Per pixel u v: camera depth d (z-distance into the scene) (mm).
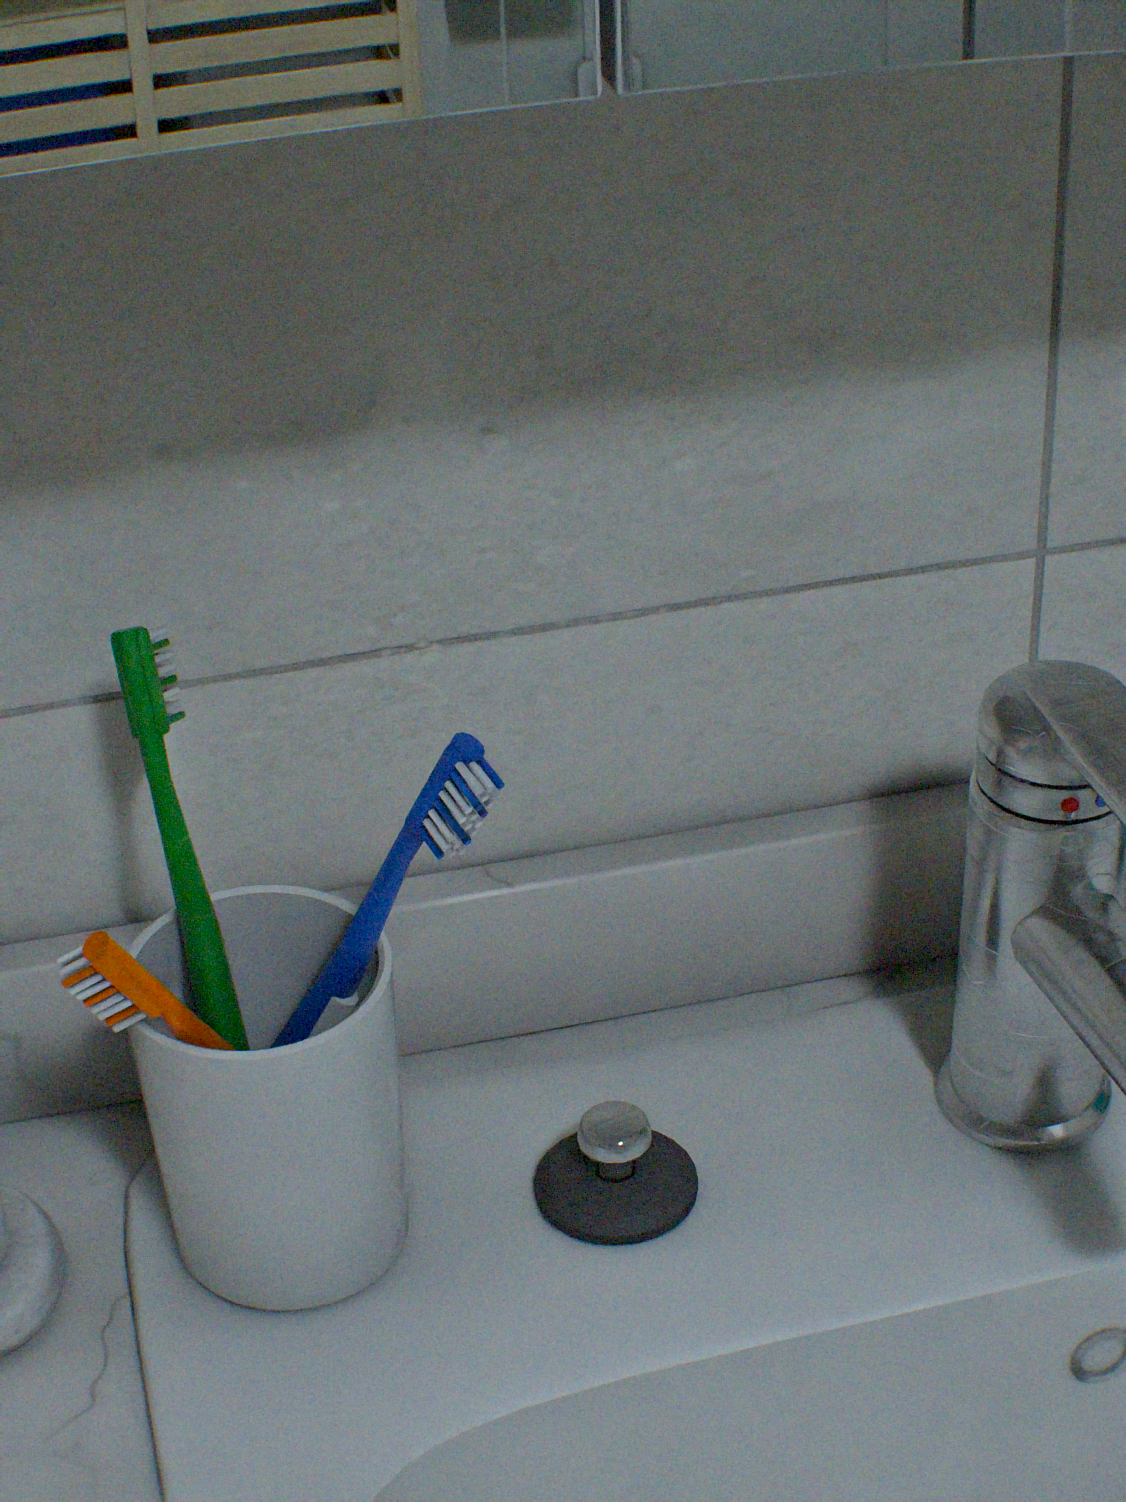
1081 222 717
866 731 801
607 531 738
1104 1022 662
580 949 800
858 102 680
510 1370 688
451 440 710
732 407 725
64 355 668
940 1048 791
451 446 711
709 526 746
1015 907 705
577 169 673
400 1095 704
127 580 710
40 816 747
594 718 774
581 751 780
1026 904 702
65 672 722
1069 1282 715
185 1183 686
